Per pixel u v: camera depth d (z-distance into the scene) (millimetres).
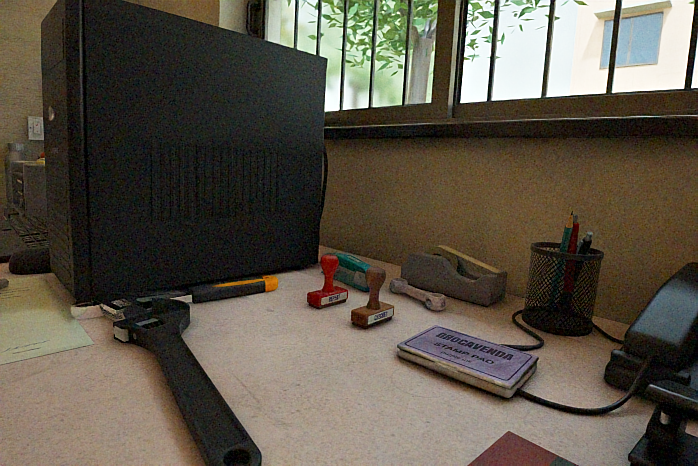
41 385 315
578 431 294
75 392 309
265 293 578
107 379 331
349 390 338
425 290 632
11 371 331
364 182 872
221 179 582
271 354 394
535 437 286
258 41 592
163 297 503
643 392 340
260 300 548
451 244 733
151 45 492
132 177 500
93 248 480
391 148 815
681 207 495
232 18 1287
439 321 505
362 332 459
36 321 433
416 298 591
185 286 589
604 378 366
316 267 741
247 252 631
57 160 498
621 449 274
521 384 351
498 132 632
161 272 542
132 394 312
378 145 838
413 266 640
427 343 404
